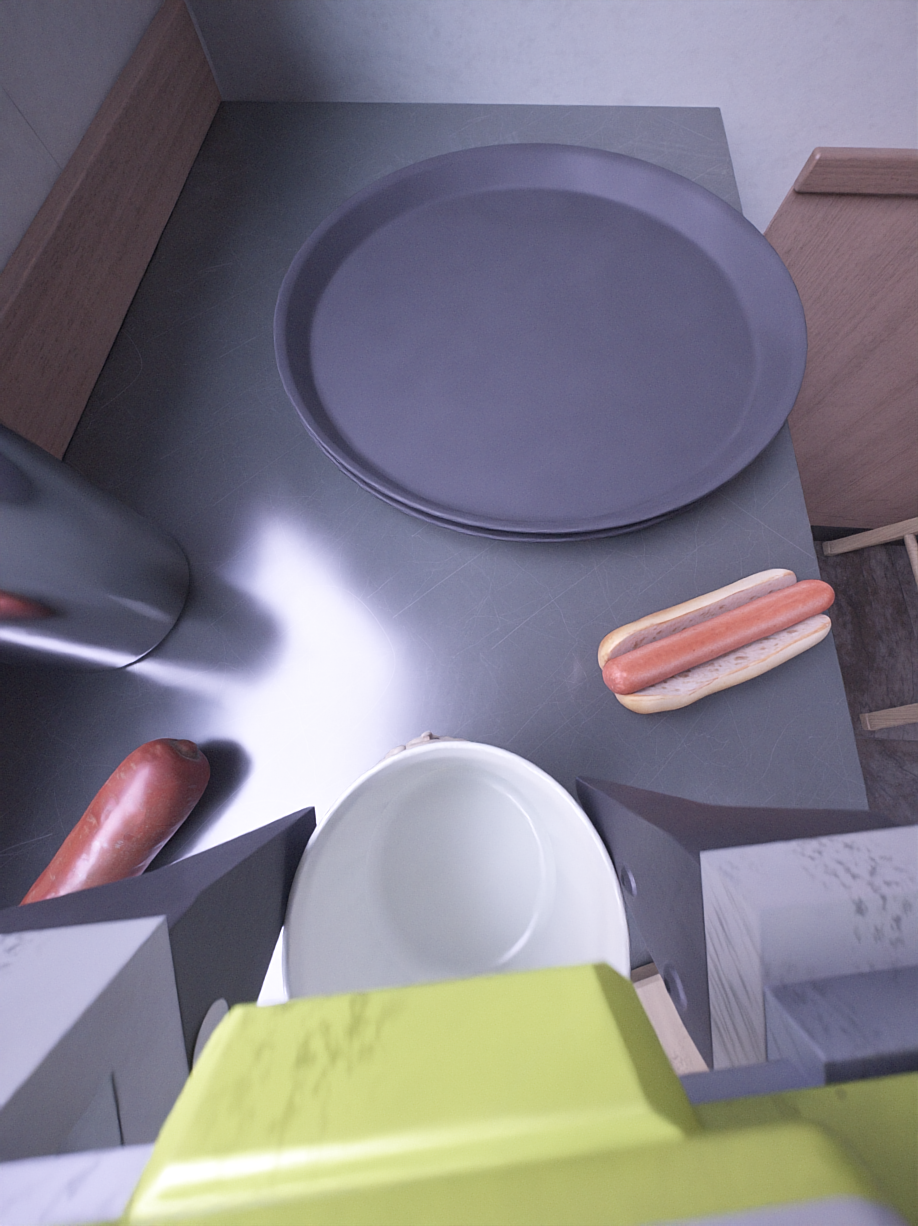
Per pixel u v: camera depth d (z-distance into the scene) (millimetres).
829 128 430
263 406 288
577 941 110
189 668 231
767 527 251
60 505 166
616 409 262
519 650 231
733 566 244
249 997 75
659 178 307
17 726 223
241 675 230
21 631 169
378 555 251
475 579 244
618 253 307
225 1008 68
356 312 294
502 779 160
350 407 267
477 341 283
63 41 277
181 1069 57
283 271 330
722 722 217
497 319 289
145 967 53
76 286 278
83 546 176
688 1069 165
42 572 162
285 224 348
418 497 235
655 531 252
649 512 217
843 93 406
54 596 170
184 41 356
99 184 289
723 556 246
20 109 255
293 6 381
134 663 233
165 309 320
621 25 378
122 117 303
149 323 315
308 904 96
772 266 274
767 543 248
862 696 1085
